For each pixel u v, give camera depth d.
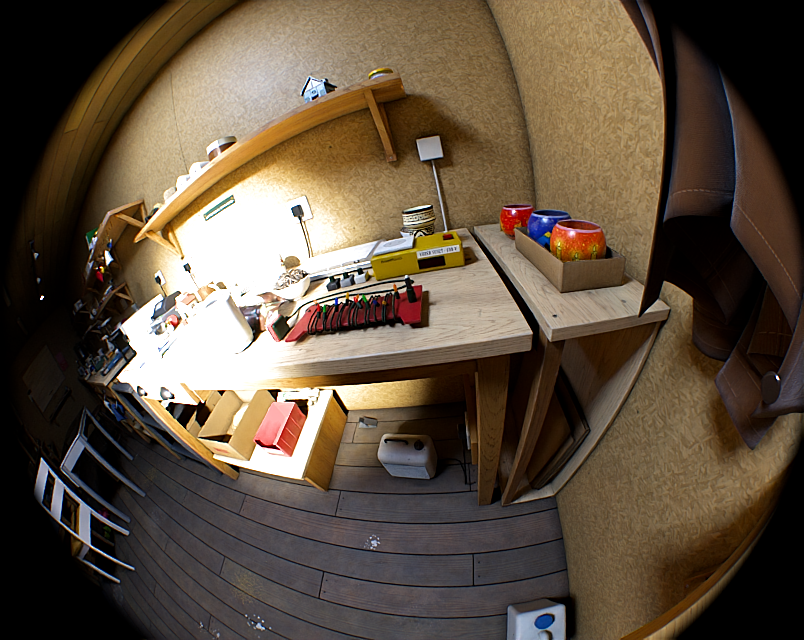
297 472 0.854
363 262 0.587
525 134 0.548
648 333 0.276
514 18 0.225
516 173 0.629
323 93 0.425
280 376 0.350
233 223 0.767
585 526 0.442
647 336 0.279
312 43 0.375
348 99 0.438
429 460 0.853
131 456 1.153
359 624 0.438
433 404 1.305
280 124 0.447
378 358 0.309
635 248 0.288
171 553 0.546
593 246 0.282
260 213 0.750
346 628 0.419
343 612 0.483
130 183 0.570
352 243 0.815
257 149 0.556
